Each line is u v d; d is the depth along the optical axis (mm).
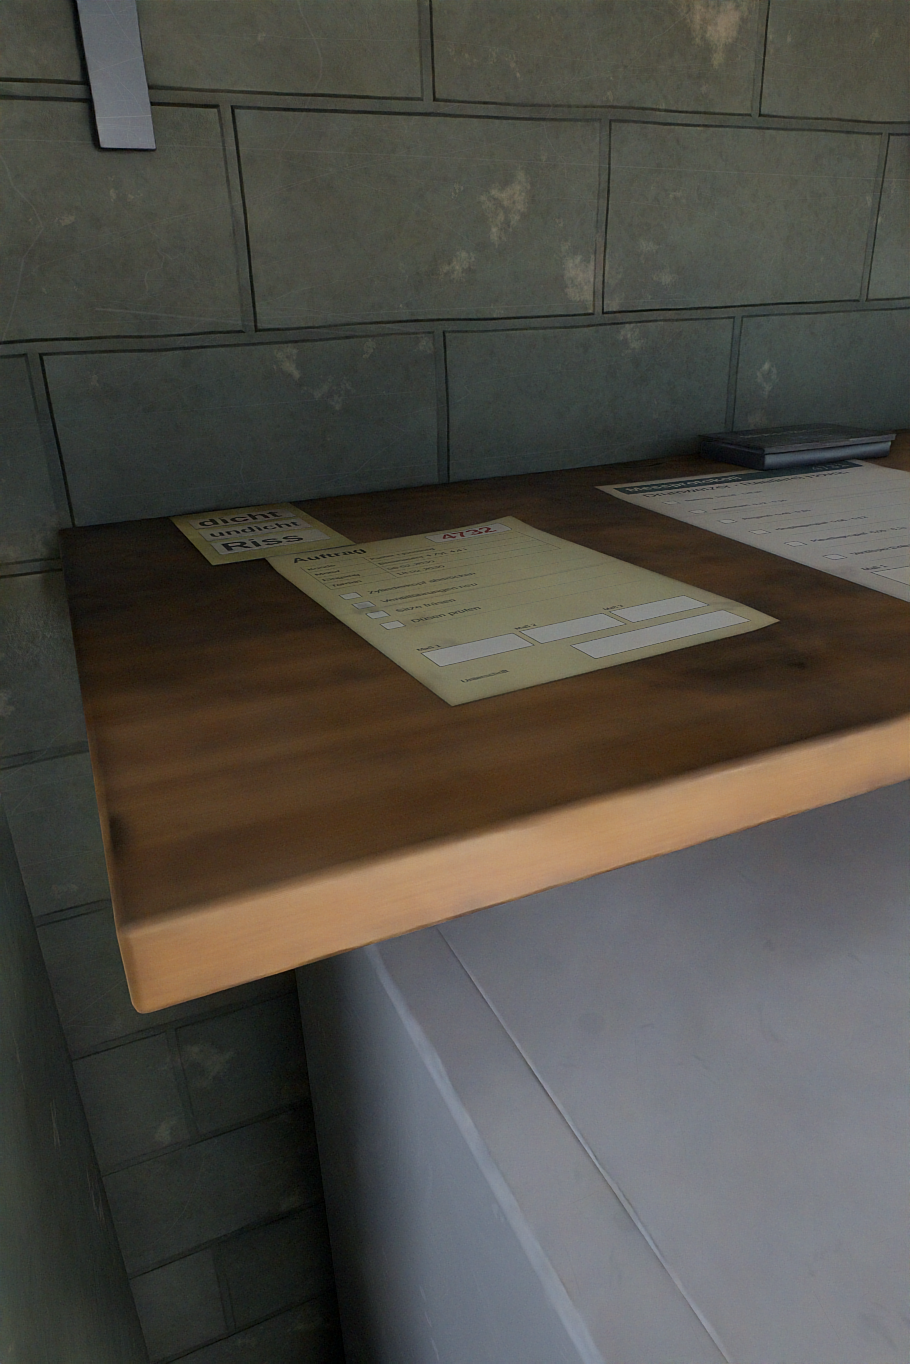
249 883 206
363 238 565
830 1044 389
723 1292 295
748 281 687
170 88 498
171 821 232
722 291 681
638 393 682
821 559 428
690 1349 279
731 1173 334
